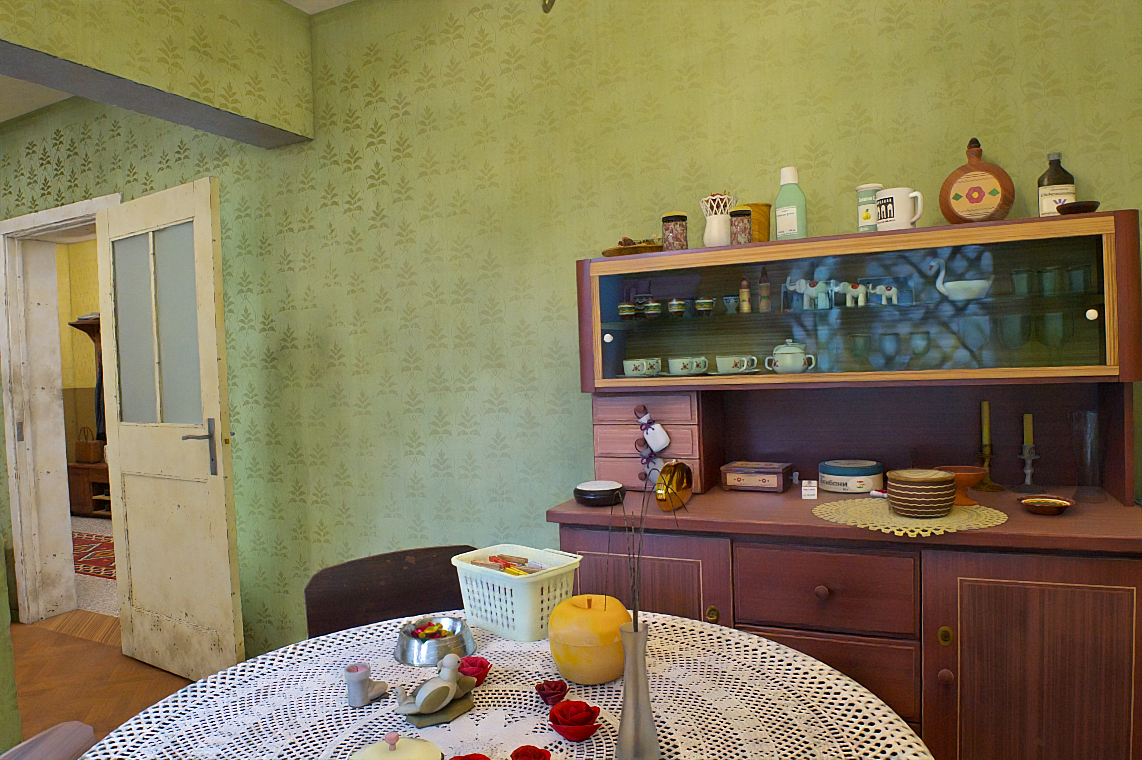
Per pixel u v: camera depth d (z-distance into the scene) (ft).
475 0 8.139
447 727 3.410
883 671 4.955
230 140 9.803
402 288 8.699
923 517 4.994
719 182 7.096
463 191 8.297
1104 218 4.819
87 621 12.382
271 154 9.496
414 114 8.536
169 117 8.071
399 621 4.789
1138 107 5.648
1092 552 4.468
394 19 8.607
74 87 7.026
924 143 6.329
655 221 7.379
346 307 9.063
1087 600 4.421
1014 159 6.043
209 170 9.992
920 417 6.312
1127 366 4.806
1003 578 4.629
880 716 3.265
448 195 8.382
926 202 6.344
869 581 4.975
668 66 7.256
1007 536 4.554
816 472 6.696
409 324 8.677
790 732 3.225
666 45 7.255
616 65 7.481
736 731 3.261
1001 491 5.793
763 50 6.866
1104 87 5.740
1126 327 4.800
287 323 9.483
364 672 3.634
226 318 9.951
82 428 22.054
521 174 7.984
